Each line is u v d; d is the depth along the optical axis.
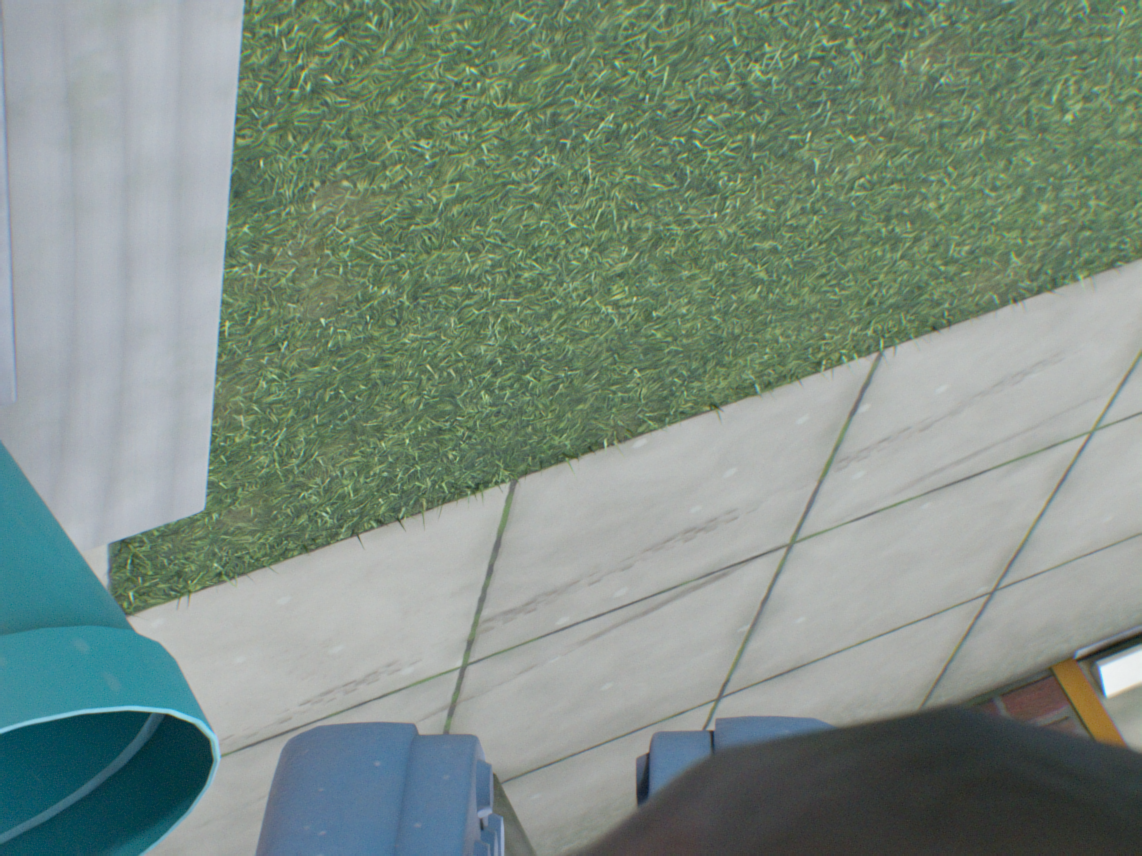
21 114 0.540
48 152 0.554
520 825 3.650
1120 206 2.998
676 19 2.273
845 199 2.691
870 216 2.747
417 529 2.907
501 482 2.900
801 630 3.739
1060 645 4.362
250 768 3.279
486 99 2.249
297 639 3.014
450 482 2.845
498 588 3.142
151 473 0.689
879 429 3.241
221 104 0.567
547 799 3.879
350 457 2.695
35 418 0.641
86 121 0.551
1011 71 2.615
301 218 2.280
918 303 2.981
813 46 2.410
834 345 2.978
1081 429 3.549
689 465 3.082
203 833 3.395
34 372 0.624
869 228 2.769
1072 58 2.644
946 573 3.805
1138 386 3.506
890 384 3.139
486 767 0.143
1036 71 2.638
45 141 0.551
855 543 3.539
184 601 2.806
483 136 2.296
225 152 0.582
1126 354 3.390
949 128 2.659
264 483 2.661
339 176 2.251
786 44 2.386
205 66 0.553
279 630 2.973
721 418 3.010
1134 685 4.446
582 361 2.740
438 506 2.865
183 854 3.427
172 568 2.730
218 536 2.715
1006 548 3.828
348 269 2.385
